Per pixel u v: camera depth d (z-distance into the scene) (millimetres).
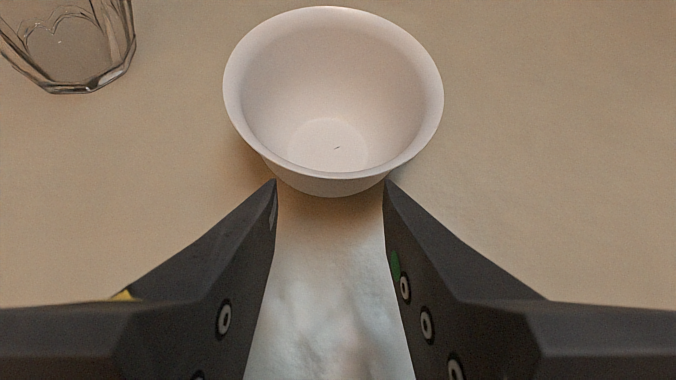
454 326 75
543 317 52
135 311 53
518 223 178
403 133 168
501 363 60
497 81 213
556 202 184
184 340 67
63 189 167
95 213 164
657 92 220
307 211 172
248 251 96
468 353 70
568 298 165
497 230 176
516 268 169
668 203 189
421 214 104
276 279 159
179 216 166
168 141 181
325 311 155
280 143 180
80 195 167
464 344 72
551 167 192
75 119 182
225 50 207
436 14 232
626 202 187
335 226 170
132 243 160
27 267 153
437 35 225
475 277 80
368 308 157
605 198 187
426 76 153
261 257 108
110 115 185
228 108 136
